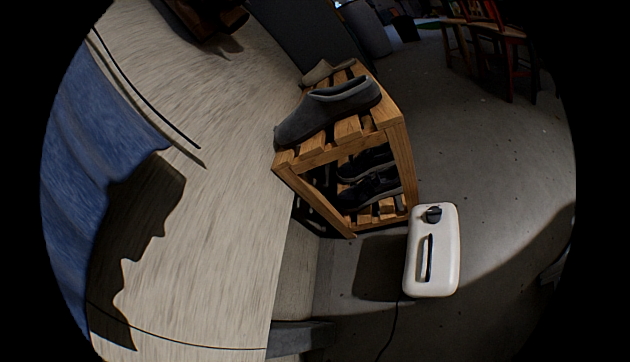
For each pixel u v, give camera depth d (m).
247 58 0.408
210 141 0.262
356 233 0.631
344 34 0.577
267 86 0.465
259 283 0.266
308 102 0.309
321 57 0.696
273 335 0.257
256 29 0.504
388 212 0.497
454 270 0.212
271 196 0.364
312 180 0.807
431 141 0.647
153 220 0.152
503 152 0.357
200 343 0.131
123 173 0.084
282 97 0.527
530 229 0.171
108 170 0.067
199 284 0.178
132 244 0.117
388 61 1.538
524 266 0.142
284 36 0.614
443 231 0.268
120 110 0.079
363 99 0.280
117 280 0.080
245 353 0.175
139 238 0.128
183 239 0.183
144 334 0.073
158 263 0.140
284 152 0.385
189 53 0.227
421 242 0.288
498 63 0.461
